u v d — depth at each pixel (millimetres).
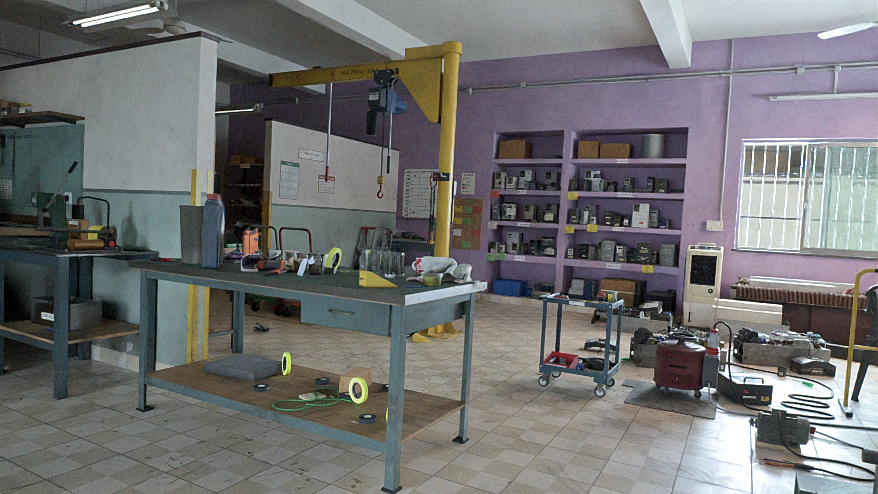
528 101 7586
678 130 6933
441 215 5365
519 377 4046
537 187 7724
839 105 5959
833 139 6075
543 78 7481
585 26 6330
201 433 2722
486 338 5361
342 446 2666
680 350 3685
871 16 5525
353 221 7688
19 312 4248
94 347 3889
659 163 6841
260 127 9885
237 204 9548
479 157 7941
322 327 5469
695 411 3437
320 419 2462
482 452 2684
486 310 7085
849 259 5951
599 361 3878
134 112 3630
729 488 2419
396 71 5587
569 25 6328
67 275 3053
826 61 6002
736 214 6451
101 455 2413
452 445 2750
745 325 5673
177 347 3481
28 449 2422
